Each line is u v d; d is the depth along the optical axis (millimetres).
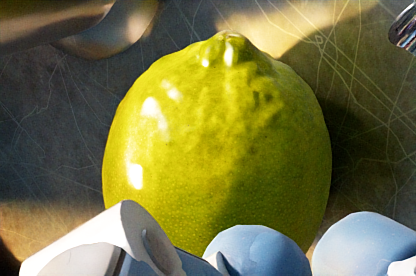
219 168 215
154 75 230
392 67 235
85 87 310
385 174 246
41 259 135
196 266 150
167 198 218
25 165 344
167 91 223
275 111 219
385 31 233
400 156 241
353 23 238
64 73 315
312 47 249
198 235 219
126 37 285
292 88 226
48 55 317
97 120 311
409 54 231
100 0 272
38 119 331
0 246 371
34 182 344
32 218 352
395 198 246
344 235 189
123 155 225
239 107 217
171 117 219
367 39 237
